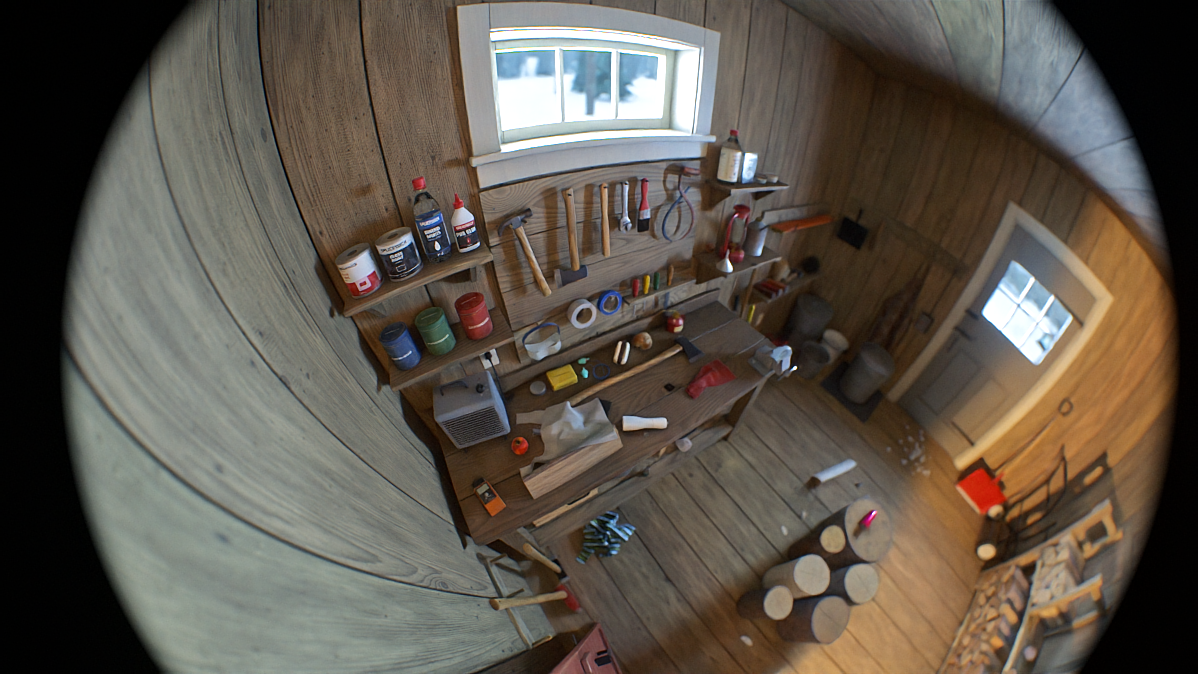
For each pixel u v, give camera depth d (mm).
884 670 904
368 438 645
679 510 1856
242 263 283
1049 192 601
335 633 203
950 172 1269
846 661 1034
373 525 473
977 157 1020
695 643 1275
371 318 859
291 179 466
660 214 1260
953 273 1558
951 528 1475
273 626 119
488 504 1010
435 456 1194
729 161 1151
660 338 1671
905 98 1262
